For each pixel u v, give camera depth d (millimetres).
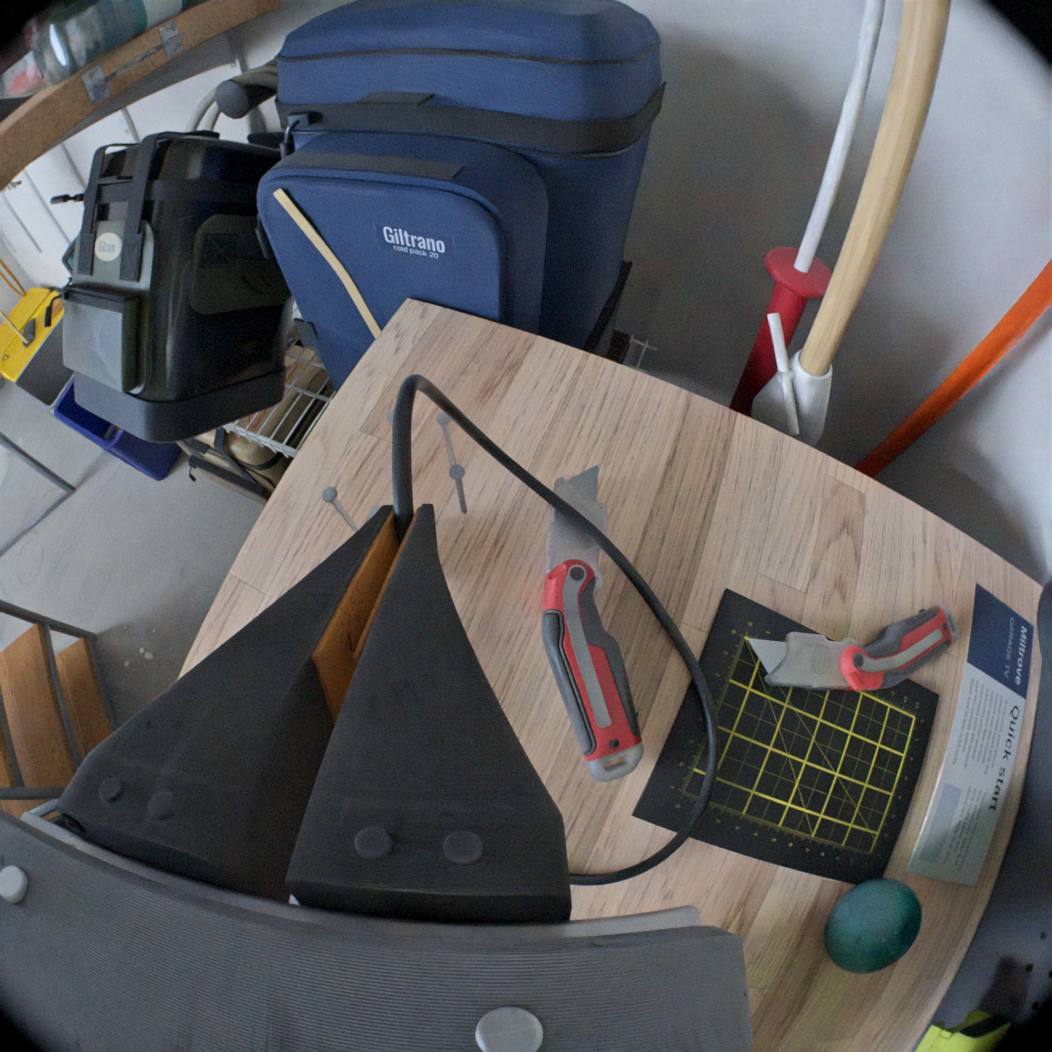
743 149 409
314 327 427
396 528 148
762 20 257
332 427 298
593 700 224
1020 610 262
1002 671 244
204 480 1271
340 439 295
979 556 278
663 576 269
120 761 53
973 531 438
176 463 1290
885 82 247
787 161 395
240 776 57
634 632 258
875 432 682
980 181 269
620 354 679
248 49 417
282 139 513
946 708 239
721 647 252
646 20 227
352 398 305
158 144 312
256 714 68
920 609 263
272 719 68
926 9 69
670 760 231
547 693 246
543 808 55
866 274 229
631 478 289
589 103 227
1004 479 395
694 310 661
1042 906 125
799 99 321
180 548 1197
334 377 503
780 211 458
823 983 177
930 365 516
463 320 330
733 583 268
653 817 220
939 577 271
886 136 149
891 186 170
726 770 228
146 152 304
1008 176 237
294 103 259
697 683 240
